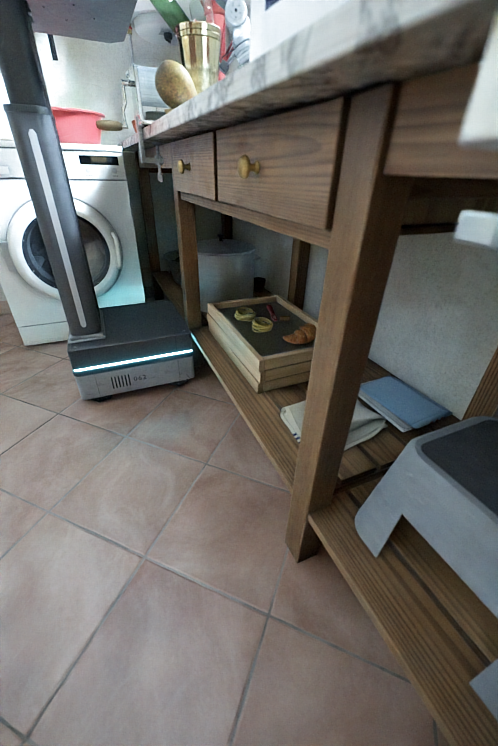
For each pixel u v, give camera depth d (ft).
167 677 1.889
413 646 1.539
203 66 2.343
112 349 3.733
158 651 1.989
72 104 5.325
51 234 3.150
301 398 3.202
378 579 1.790
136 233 6.643
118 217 4.804
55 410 3.921
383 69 0.882
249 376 3.356
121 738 1.683
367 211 1.166
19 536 2.584
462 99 0.839
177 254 6.618
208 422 3.797
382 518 1.823
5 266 4.556
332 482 2.041
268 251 5.851
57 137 3.124
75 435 3.565
